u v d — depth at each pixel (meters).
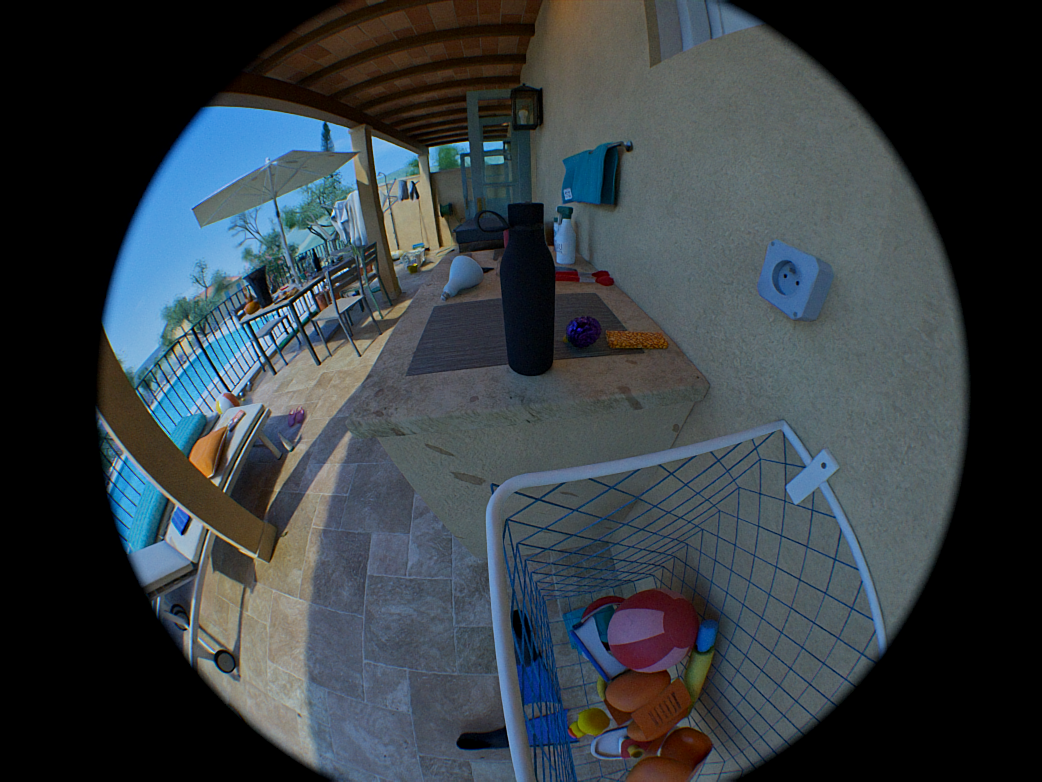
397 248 5.491
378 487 1.197
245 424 1.033
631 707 0.215
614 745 0.188
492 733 0.389
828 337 0.163
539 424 0.413
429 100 1.814
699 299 0.387
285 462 1.256
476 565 0.940
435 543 1.004
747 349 0.298
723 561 0.335
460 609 0.795
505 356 0.450
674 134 0.292
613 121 0.458
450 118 2.662
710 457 0.400
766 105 0.103
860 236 0.087
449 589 0.855
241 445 0.952
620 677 0.299
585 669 0.608
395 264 4.810
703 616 0.320
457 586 0.868
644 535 0.670
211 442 0.771
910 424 0.064
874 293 0.093
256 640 0.408
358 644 0.606
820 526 0.163
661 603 0.332
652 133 0.346
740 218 0.246
